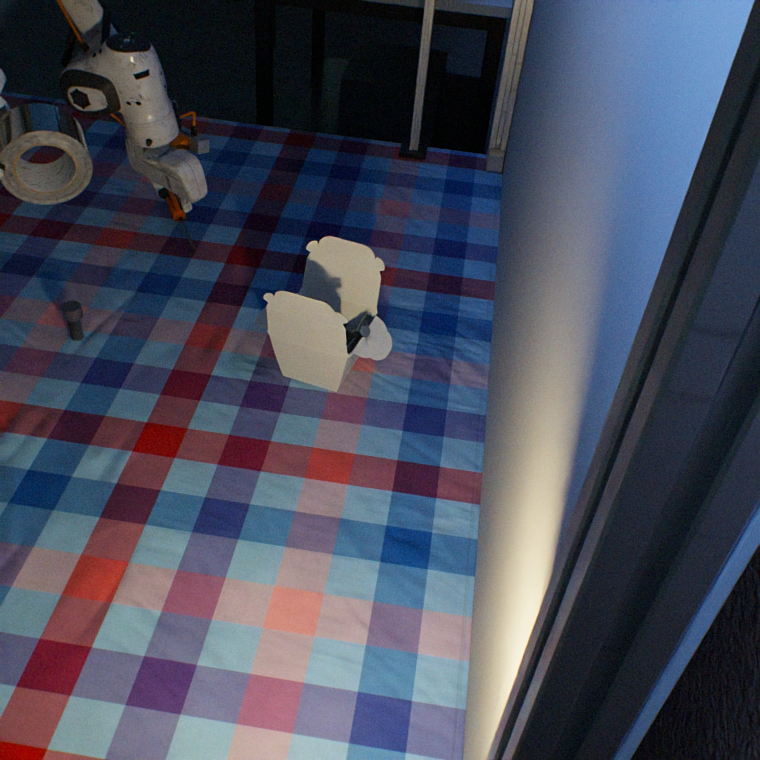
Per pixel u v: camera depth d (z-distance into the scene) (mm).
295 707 978
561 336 693
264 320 1364
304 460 1260
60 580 1080
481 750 799
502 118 1924
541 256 922
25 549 1111
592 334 560
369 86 3123
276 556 1130
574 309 648
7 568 1088
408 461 1273
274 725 961
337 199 1819
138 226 1689
